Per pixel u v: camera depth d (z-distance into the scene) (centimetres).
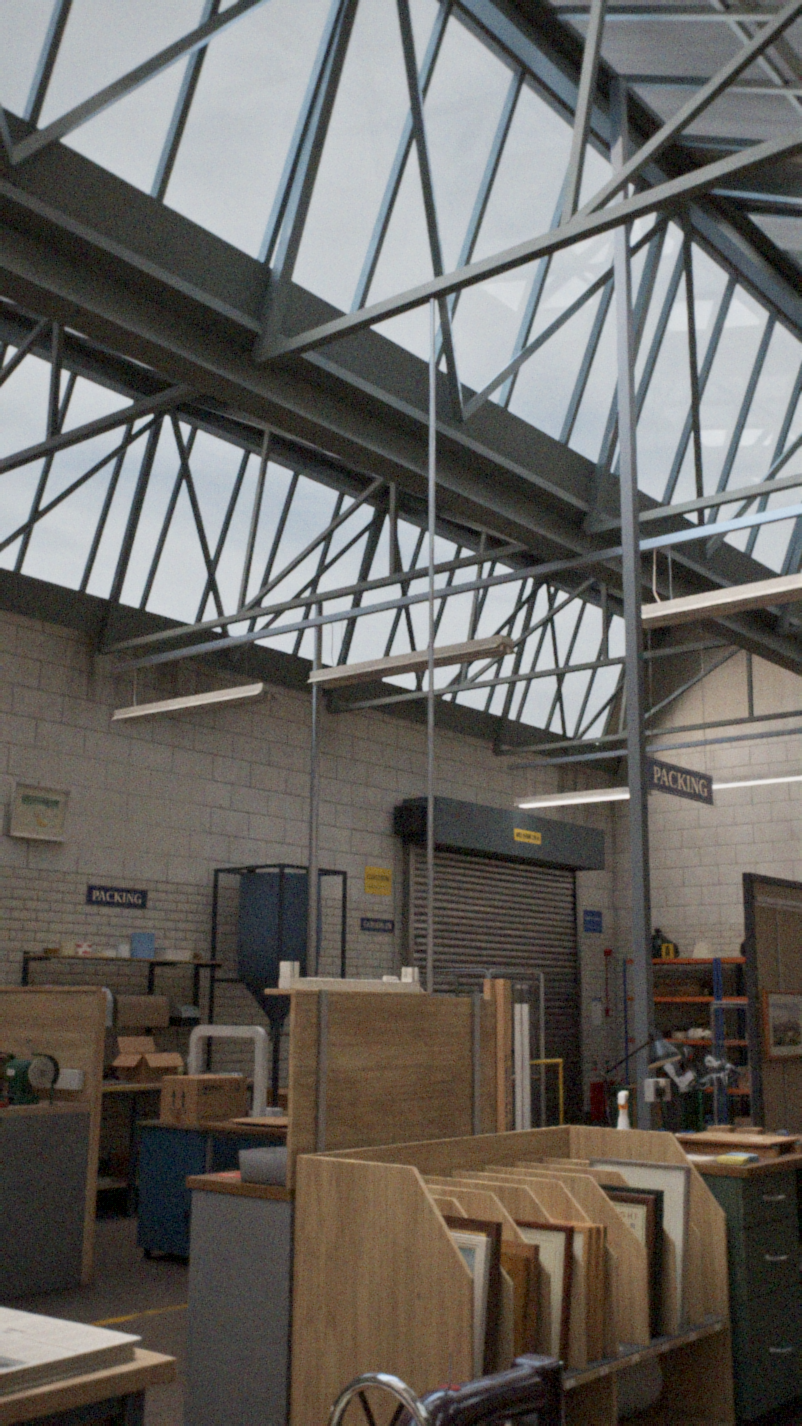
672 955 1507.3
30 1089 712.6
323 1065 409.8
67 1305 652.6
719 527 720.3
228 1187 409.8
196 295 544.8
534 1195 423.7
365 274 622.6
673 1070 783.4
